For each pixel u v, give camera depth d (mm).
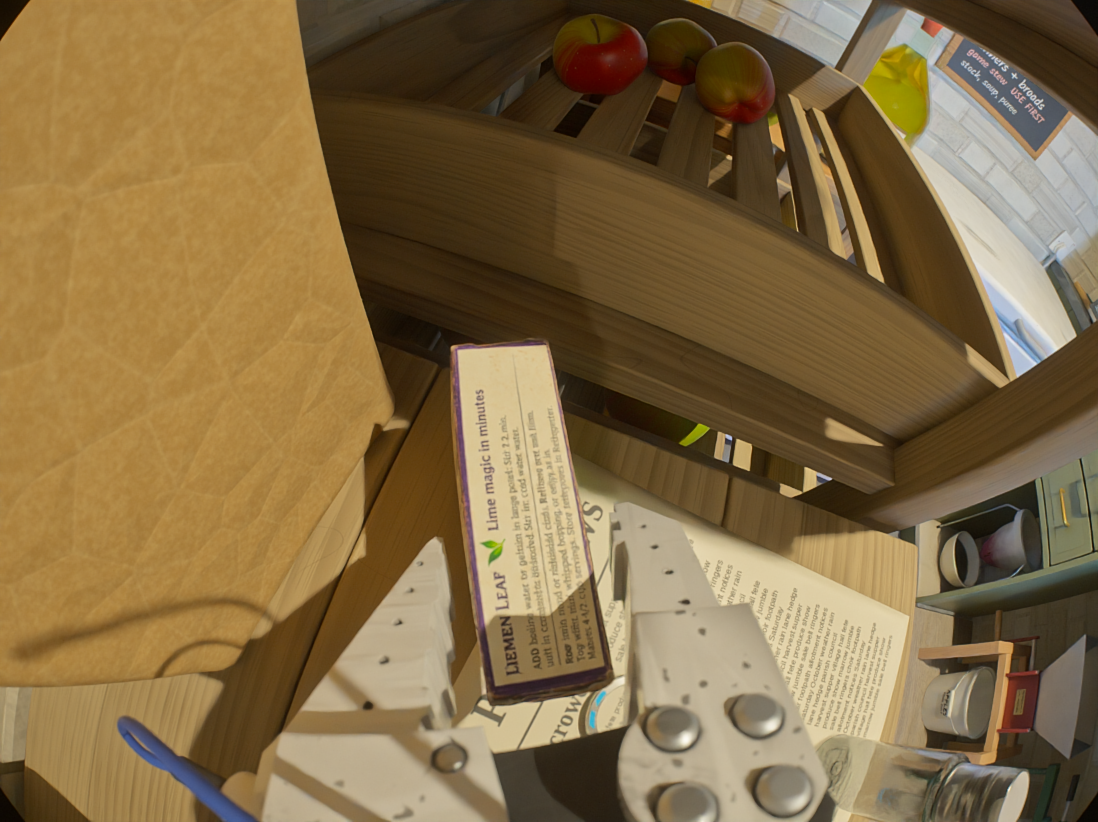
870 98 324
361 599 142
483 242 185
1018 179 586
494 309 189
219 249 59
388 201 177
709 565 168
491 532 90
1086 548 449
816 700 146
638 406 310
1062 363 93
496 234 178
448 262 197
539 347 113
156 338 54
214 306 64
